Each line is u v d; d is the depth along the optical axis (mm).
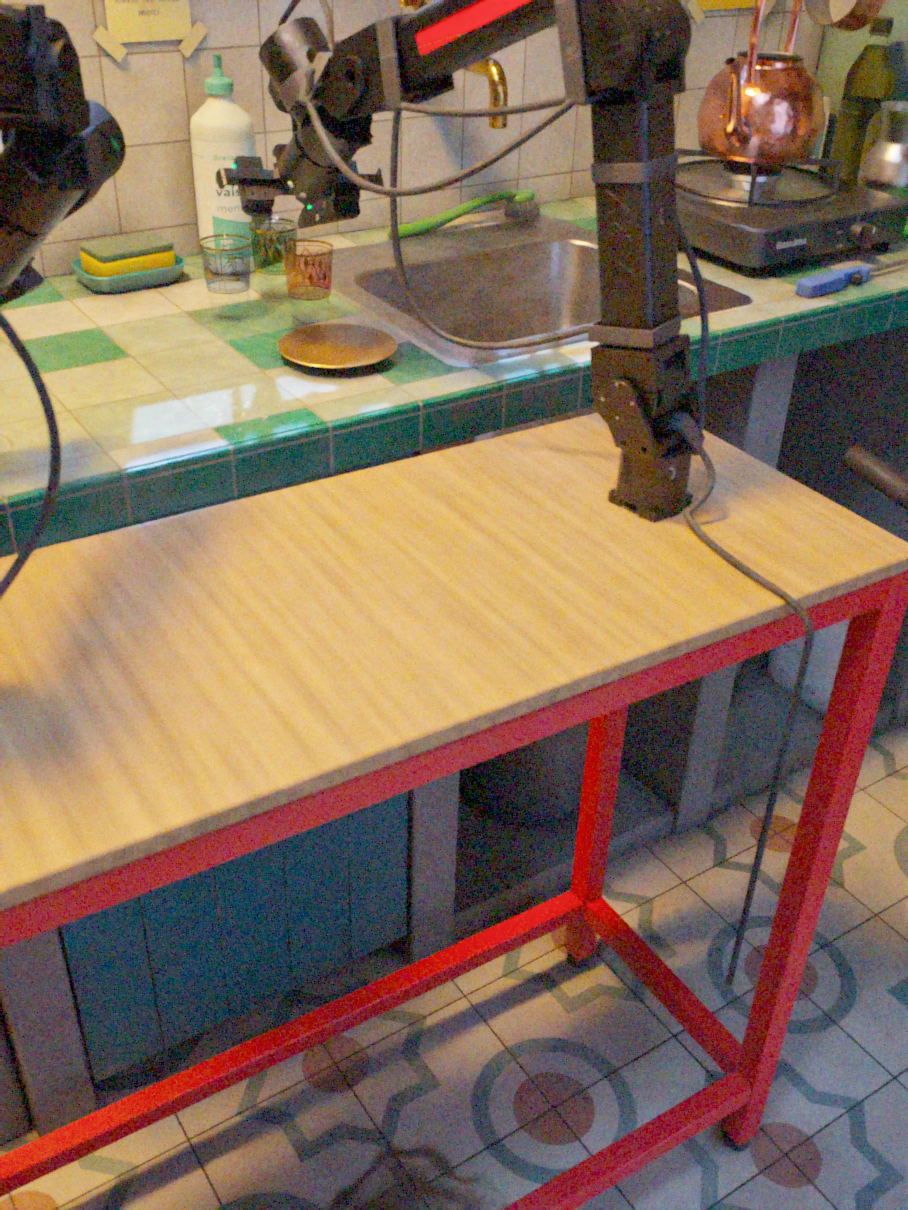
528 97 1695
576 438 1160
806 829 1170
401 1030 1581
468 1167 1422
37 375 691
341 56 1018
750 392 1490
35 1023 1318
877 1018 1619
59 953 1289
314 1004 1611
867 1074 1546
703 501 1012
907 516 1986
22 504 988
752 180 1539
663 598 923
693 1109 1345
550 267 1647
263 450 1093
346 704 801
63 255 1442
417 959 1665
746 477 1100
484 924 1737
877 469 1424
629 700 881
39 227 850
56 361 1227
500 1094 1505
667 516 1029
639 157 893
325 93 1037
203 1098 1366
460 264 1567
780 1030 1329
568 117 1748
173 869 718
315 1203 1380
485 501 1046
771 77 1528
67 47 791
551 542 990
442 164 1670
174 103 1429
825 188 1644
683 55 892
